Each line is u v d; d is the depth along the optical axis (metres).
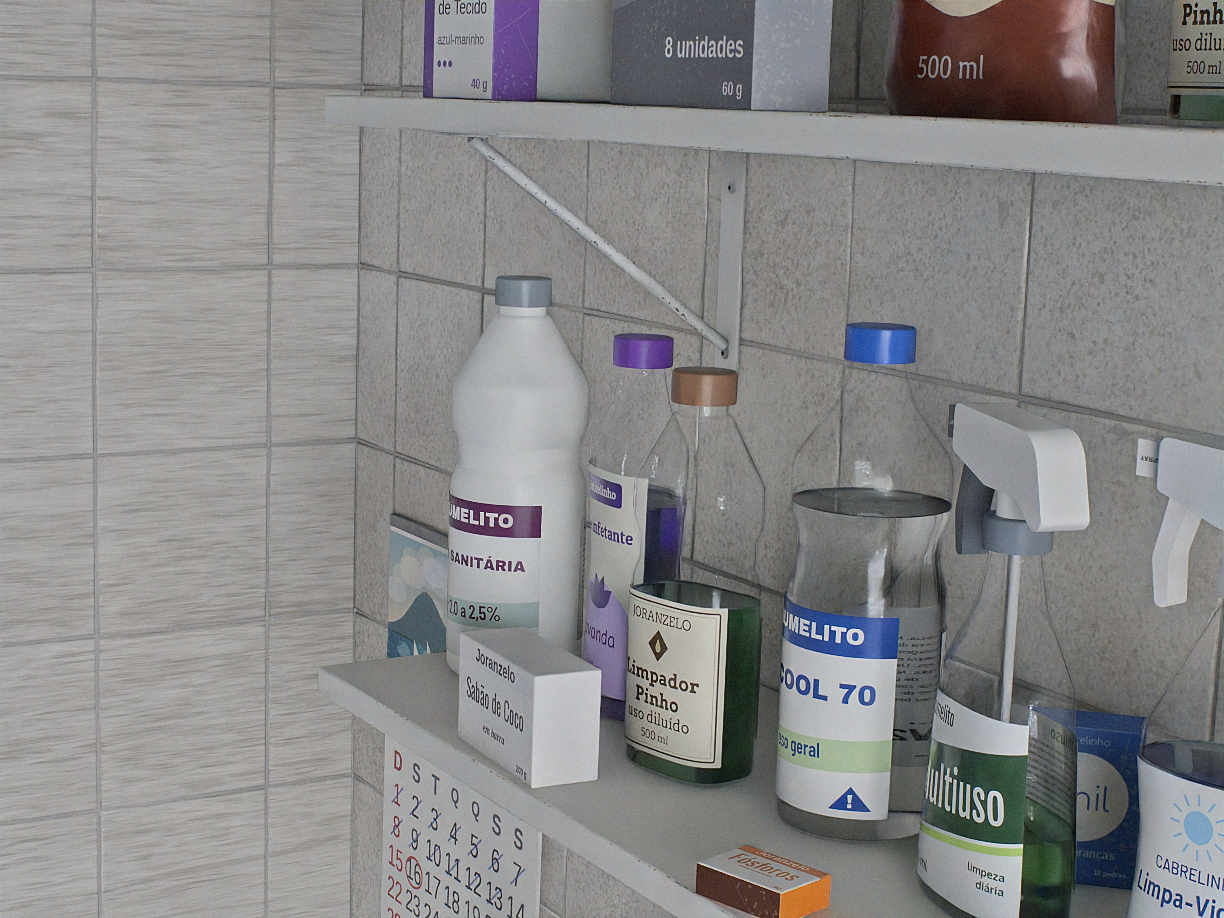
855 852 1.049
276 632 1.856
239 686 1.846
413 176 1.740
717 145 0.936
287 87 1.782
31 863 1.773
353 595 1.889
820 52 0.927
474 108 1.130
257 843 1.879
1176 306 1.030
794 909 0.957
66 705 1.767
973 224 1.154
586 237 1.291
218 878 1.864
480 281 1.650
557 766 1.134
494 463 1.304
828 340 1.272
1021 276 1.124
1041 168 0.761
